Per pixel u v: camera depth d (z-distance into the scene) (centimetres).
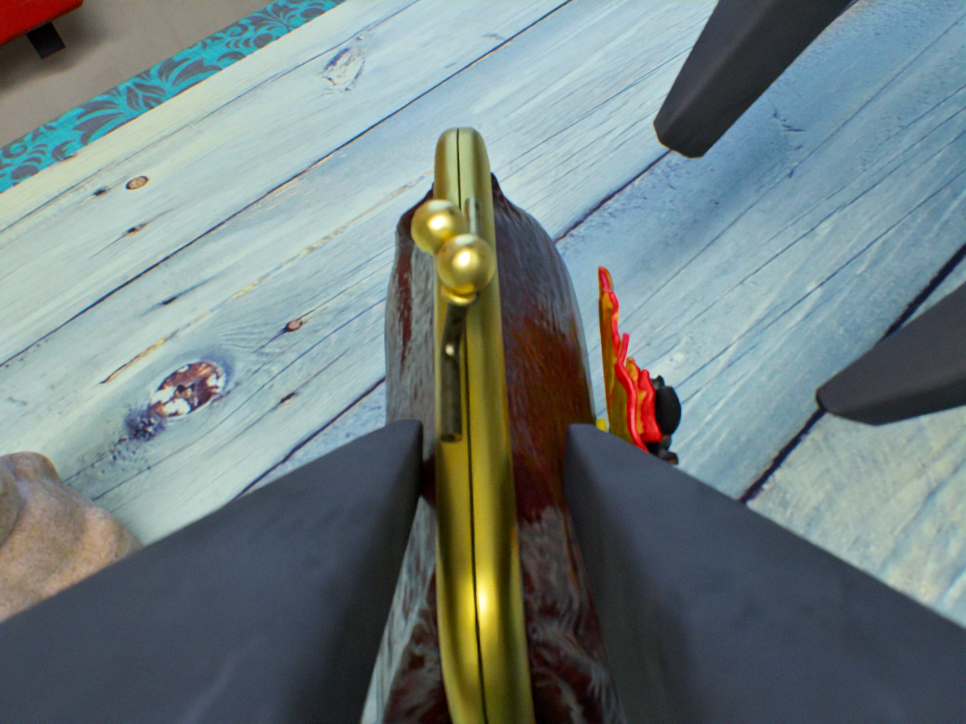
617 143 29.5
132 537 20.0
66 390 24.8
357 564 6.1
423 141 30.7
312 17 37.3
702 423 21.9
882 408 9.2
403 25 36.0
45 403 24.6
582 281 25.5
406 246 16.3
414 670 10.2
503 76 32.8
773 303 24.2
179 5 66.5
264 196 29.6
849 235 25.6
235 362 24.8
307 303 26.1
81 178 31.4
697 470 21.0
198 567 5.6
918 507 19.8
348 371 24.2
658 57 32.5
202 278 27.3
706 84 12.6
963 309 8.3
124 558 5.8
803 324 23.6
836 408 9.5
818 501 20.1
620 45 33.3
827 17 12.0
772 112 29.7
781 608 5.2
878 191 26.6
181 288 27.1
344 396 23.6
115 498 22.2
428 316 13.1
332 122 32.0
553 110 31.1
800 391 22.2
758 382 22.5
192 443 23.1
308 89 33.6
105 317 26.6
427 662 10.1
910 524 19.5
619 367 12.9
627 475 8.6
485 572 8.9
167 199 30.0
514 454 11.1
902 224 25.6
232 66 35.3
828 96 29.9
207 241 28.4
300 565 5.7
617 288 25.1
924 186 26.6
